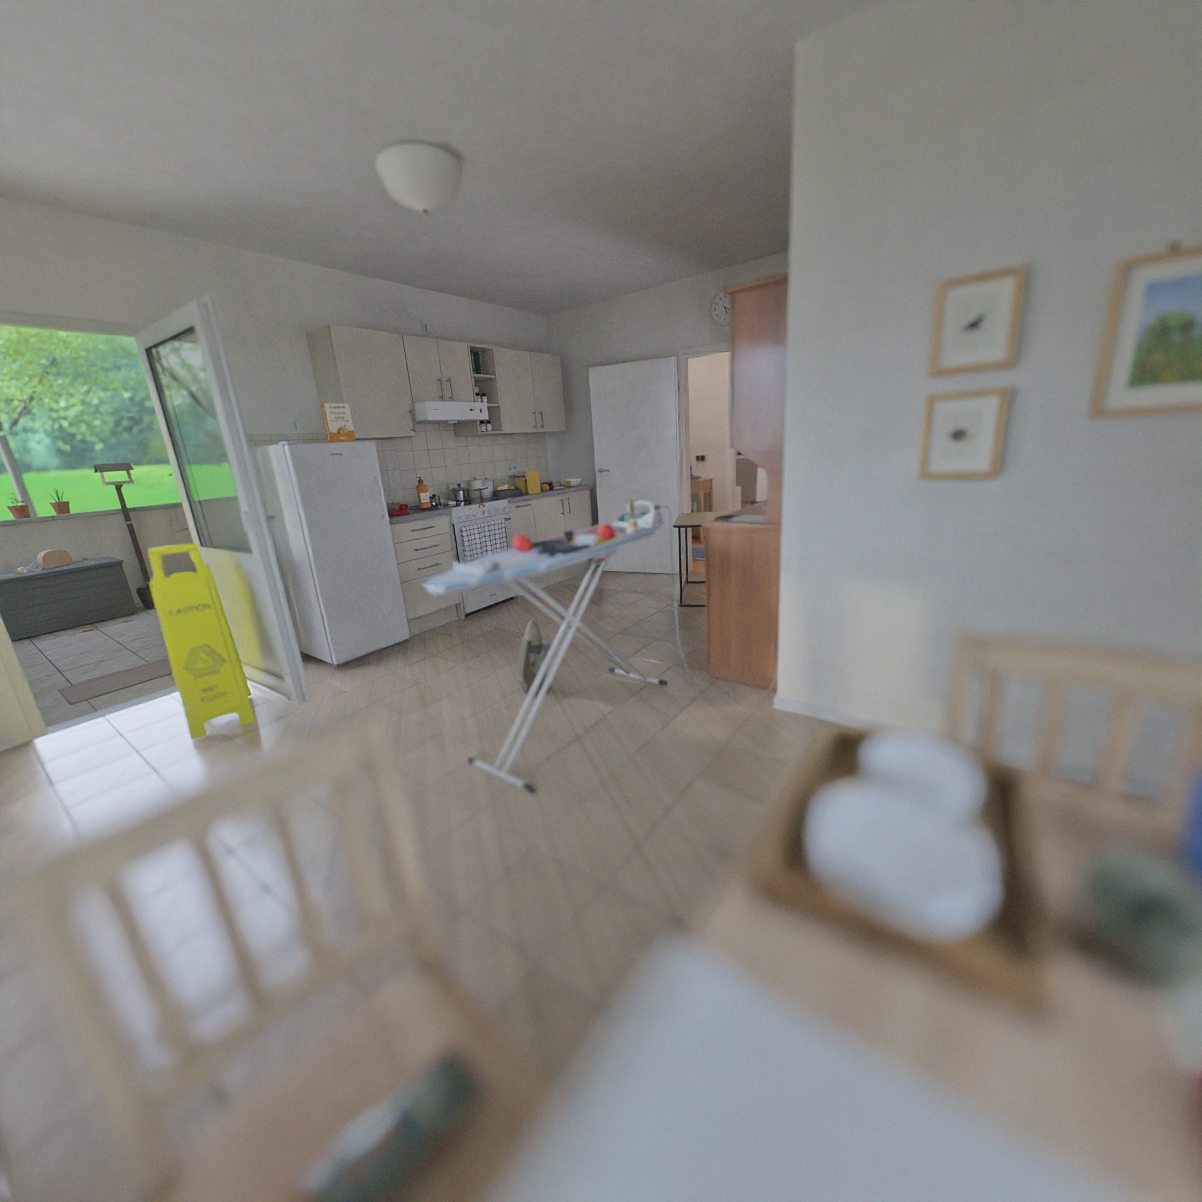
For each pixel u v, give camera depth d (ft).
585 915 4.926
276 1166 2.157
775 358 7.576
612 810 6.308
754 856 2.330
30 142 6.878
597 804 6.432
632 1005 1.749
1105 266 5.085
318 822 6.461
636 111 7.114
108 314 9.215
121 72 5.798
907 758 2.668
